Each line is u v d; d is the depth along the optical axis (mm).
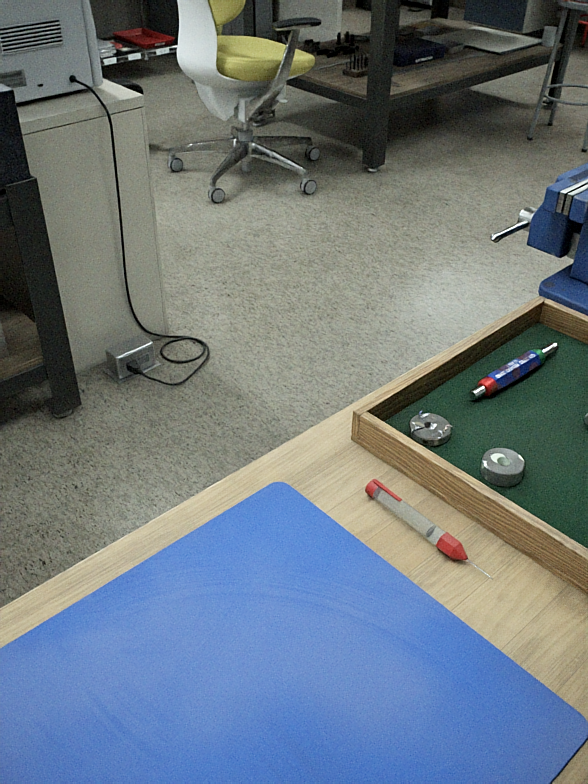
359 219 3204
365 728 479
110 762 460
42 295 1903
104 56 4560
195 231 3098
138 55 4668
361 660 517
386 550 598
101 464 1996
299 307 2634
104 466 1990
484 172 3634
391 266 2877
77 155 1992
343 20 6218
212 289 2726
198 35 3037
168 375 2311
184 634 532
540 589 570
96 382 2279
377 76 3349
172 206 3289
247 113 3257
